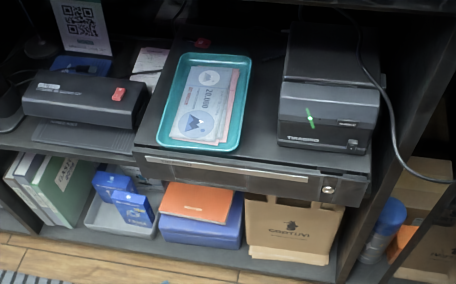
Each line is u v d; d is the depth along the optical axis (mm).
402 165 542
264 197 1013
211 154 683
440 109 943
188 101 680
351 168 608
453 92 896
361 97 549
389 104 546
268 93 693
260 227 950
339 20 800
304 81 565
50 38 906
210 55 726
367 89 552
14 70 872
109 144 749
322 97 553
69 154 755
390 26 719
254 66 729
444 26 420
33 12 920
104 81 738
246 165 621
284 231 943
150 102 692
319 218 867
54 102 717
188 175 674
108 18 897
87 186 1142
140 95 723
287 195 671
